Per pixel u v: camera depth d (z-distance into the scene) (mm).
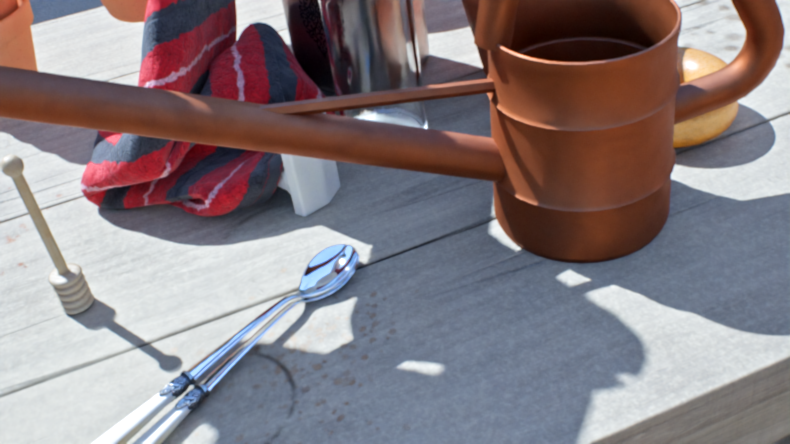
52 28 904
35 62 796
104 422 469
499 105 491
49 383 497
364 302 518
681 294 490
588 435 423
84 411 477
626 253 518
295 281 541
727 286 491
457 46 759
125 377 494
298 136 476
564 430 427
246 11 876
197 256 573
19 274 581
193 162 631
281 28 834
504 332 484
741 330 464
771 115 617
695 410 438
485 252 540
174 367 495
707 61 605
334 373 476
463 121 662
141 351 509
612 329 476
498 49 469
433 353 479
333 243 565
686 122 574
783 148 585
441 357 475
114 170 583
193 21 585
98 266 577
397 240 560
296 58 716
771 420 546
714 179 568
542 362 464
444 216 573
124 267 573
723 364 447
